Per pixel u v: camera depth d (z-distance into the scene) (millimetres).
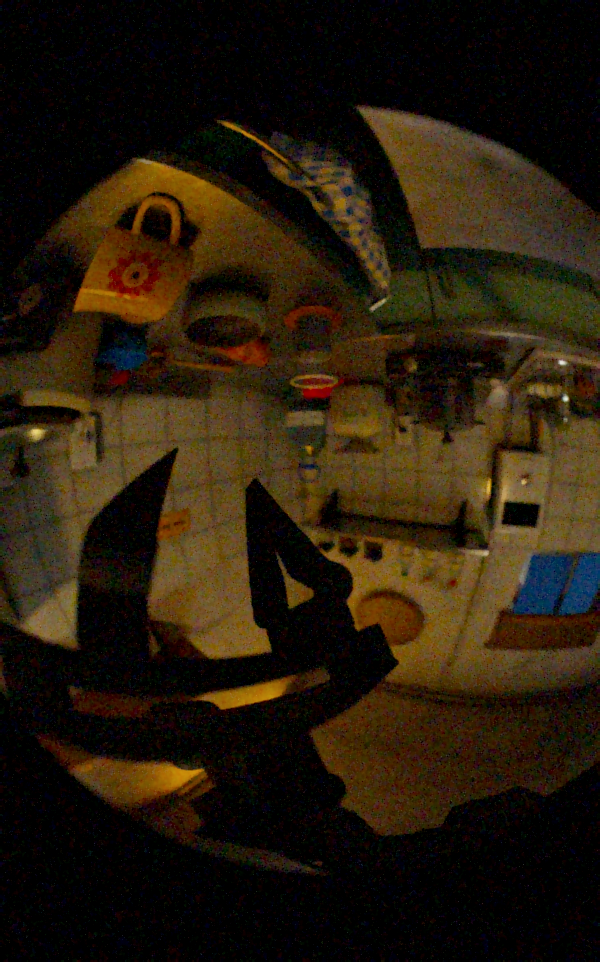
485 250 258
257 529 118
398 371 505
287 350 482
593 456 563
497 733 637
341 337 421
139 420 490
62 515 306
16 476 97
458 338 368
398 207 296
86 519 370
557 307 226
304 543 109
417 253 335
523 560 798
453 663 1020
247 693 885
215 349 382
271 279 216
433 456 923
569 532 665
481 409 791
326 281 231
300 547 104
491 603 890
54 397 106
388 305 406
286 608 115
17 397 57
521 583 862
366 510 1110
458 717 878
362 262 230
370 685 63
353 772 621
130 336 237
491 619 896
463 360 426
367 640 92
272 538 109
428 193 80
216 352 437
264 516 116
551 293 220
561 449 646
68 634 258
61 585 280
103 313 159
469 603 945
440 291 346
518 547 799
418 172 53
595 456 557
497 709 823
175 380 556
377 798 421
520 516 702
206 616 729
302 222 423
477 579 914
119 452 449
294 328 365
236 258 162
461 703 982
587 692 472
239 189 68
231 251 148
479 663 943
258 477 950
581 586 708
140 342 259
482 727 733
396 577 1106
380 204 311
